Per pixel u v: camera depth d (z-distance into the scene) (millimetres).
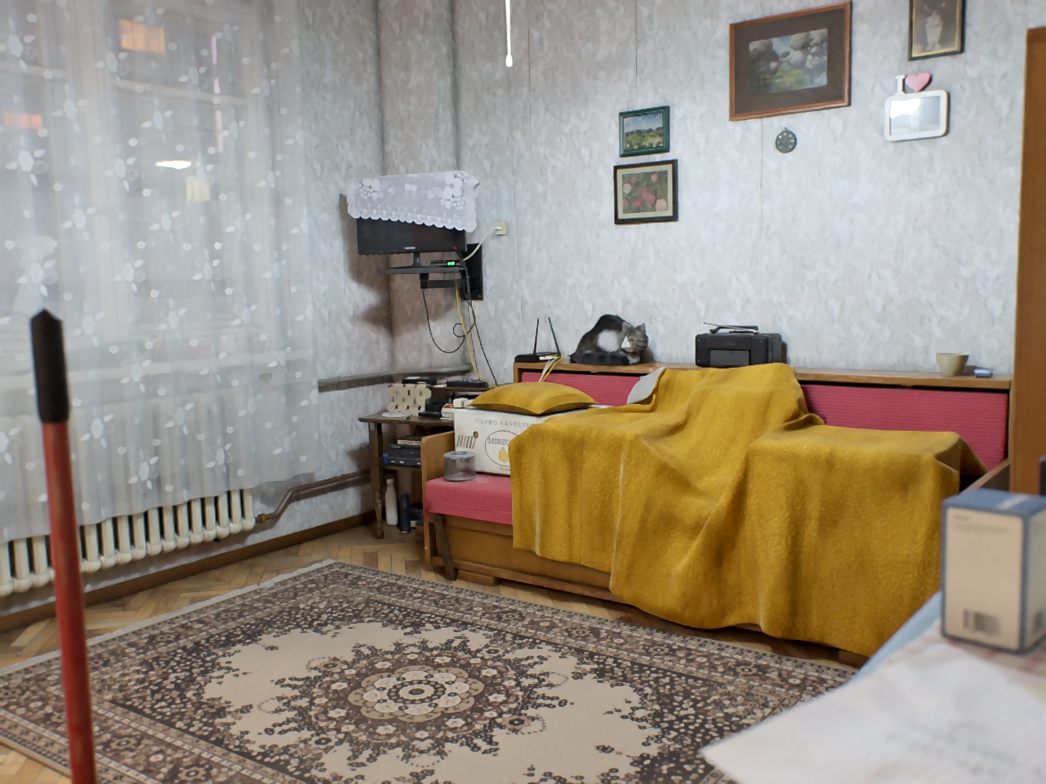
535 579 3544
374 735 2476
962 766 582
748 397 3316
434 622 3273
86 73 3345
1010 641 747
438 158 4426
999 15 3131
